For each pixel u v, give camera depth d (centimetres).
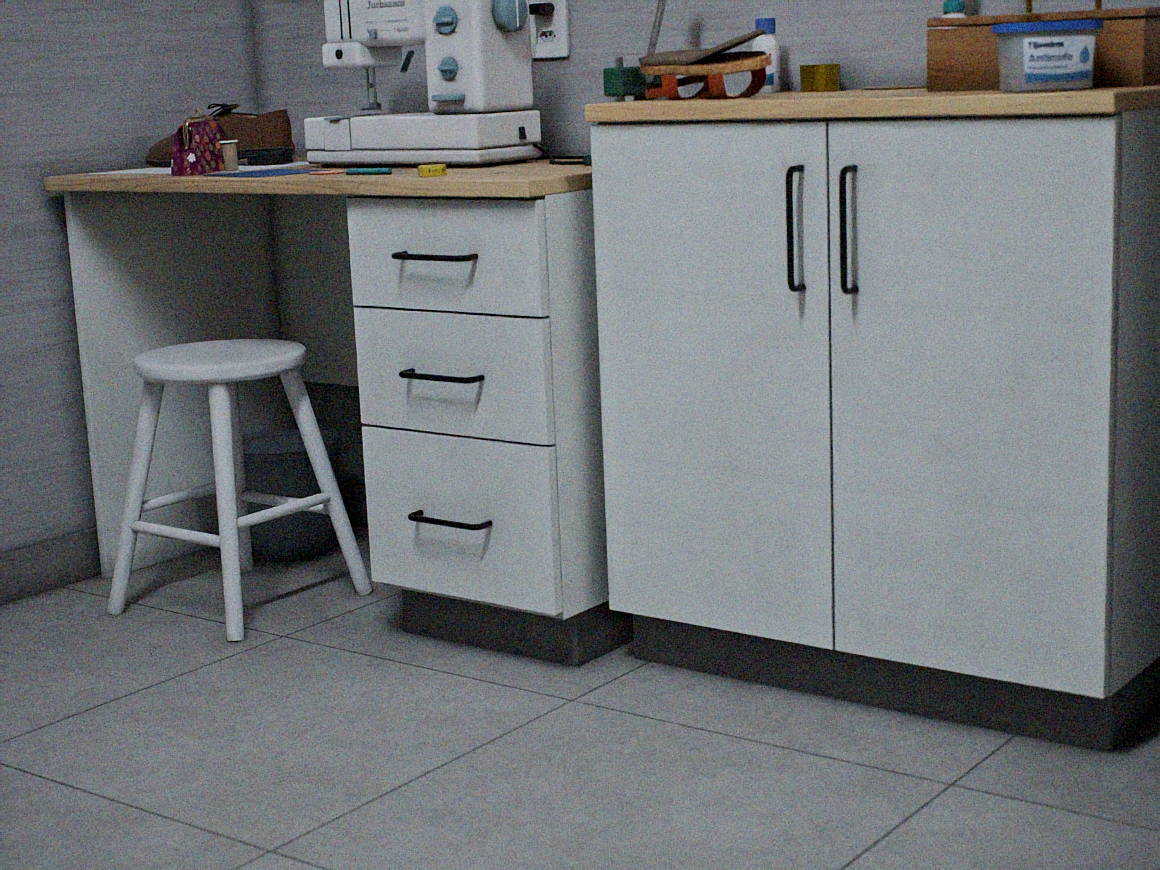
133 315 336.2
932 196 229.5
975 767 232.0
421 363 275.9
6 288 319.1
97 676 281.9
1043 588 230.6
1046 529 228.8
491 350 266.9
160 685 276.5
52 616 314.7
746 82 294.3
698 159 249.5
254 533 343.6
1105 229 216.7
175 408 346.3
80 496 336.1
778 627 256.4
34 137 320.9
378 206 275.1
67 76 325.3
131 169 332.6
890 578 243.8
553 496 266.3
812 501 248.9
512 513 270.6
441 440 276.4
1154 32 231.2
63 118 325.4
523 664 279.1
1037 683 233.6
